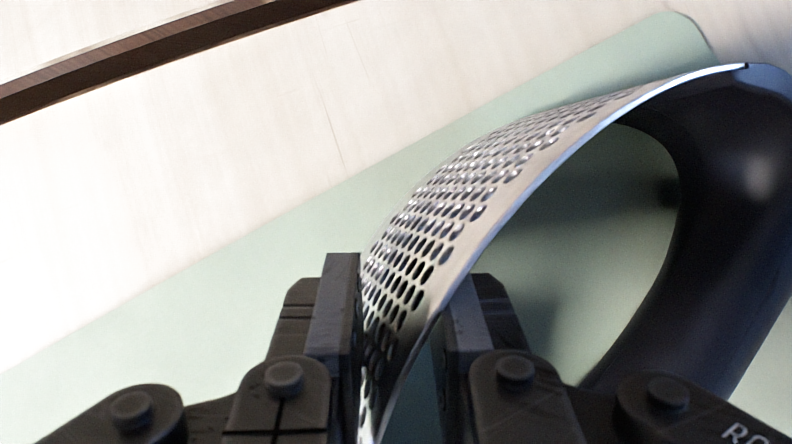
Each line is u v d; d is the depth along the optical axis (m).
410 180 0.163
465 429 0.072
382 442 0.153
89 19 0.169
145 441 0.059
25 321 0.156
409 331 0.092
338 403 0.075
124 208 0.162
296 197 0.164
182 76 0.168
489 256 0.161
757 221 0.129
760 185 0.129
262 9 0.179
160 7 0.171
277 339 0.087
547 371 0.071
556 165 0.090
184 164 0.164
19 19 0.169
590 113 0.103
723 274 0.131
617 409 0.065
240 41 0.170
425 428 0.154
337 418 0.073
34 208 0.161
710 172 0.139
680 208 0.151
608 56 0.170
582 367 0.157
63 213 0.161
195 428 0.068
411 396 0.155
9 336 0.156
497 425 0.062
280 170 0.165
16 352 0.155
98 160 0.163
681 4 0.176
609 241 0.162
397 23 0.172
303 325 0.091
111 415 0.062
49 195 0.162
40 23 0.169
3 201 0.161
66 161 0.163
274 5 0.179
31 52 0.167
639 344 0.135
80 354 0.153
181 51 0.186
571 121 0.109
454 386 0.079
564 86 0.168
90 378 0.152
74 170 0.163
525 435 0.060
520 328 0.089
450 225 0.107
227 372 0.154
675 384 0.065
